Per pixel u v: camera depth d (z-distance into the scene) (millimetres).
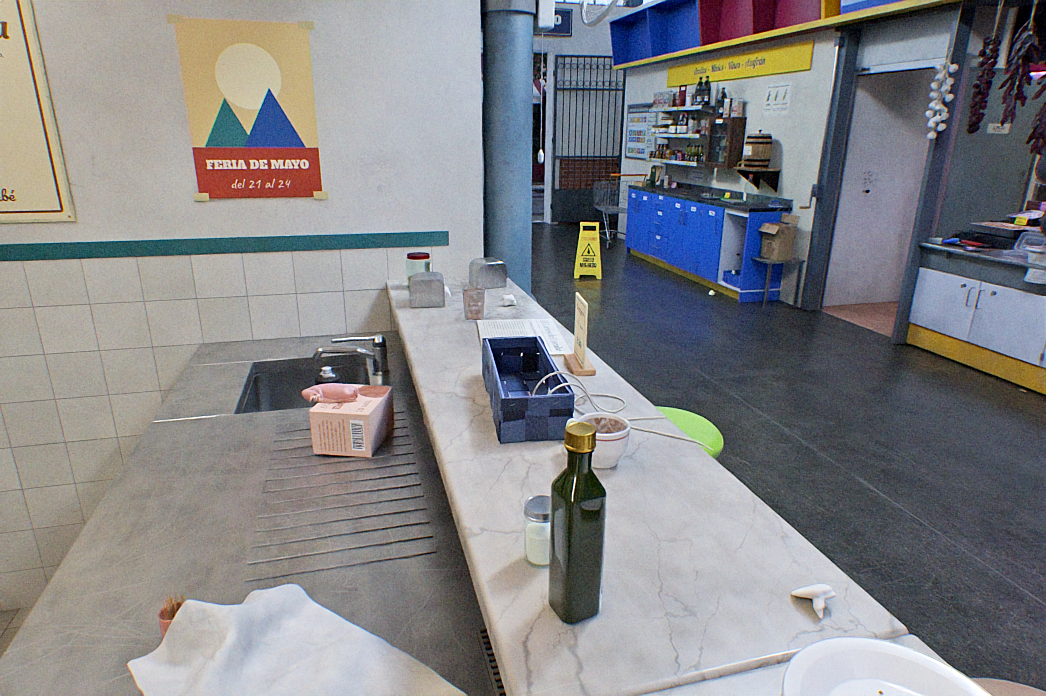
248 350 2060
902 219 6157
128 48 1829
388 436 1486
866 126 5750
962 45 4451
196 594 982
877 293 6349
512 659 633
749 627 677
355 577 1023
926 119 5889
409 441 1463
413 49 2020
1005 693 990
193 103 1908
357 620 933
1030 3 4362
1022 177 6379
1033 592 2357
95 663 854
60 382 2045
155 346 2086
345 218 2121
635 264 8096
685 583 742
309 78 1967
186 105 1905
